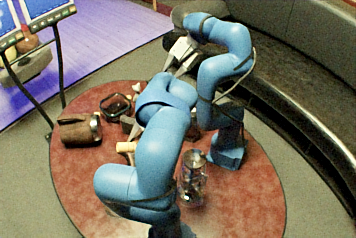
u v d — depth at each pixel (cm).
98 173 51.6
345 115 138.9
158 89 56.4
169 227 67.6
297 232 136.4
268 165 107.9
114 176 50.5
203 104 82.6
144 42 271.4
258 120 197.2
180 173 92.0
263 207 94.9
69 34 292.5
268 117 193.7
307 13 160.8
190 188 88.0
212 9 201.7
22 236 132.9
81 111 130.3
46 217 143.7
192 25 86.3
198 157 82.4
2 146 180.1
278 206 94.8
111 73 237.3
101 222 91.5
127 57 254.0
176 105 56.0
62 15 138.0
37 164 170.3
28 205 148.1
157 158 44.7
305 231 136.2
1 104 212.6
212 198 98.5
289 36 181.4
